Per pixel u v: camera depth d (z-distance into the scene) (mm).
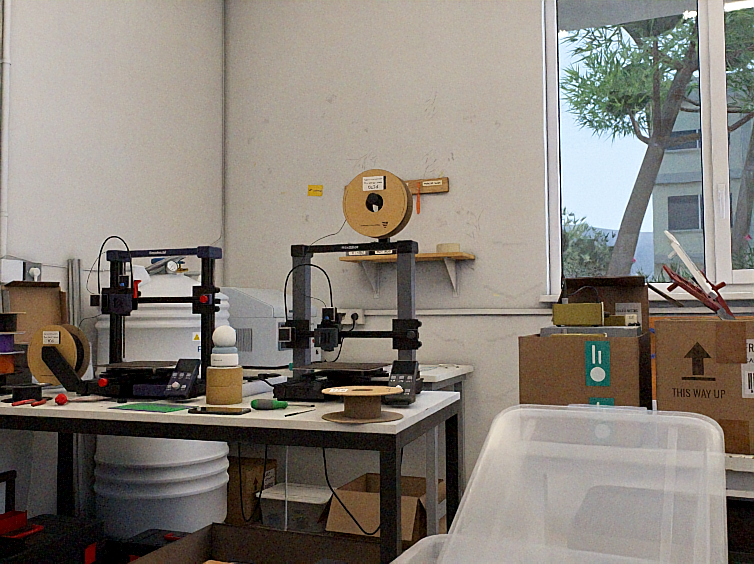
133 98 3384
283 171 3904
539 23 3395
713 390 1286
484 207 3460
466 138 3510
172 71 3655
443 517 3120
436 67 3586
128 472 2775
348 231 3737
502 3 3468
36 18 2875
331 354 3745
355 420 1672
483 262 3451
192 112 3800
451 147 3538
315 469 3753
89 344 2579
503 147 3437
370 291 3674
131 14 3386
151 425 1839
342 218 3753
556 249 3393
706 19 3182
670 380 1316
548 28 3452
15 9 2784
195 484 2840
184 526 2804
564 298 1637
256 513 3467
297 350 2235
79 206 3059
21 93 2799
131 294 2284
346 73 3780
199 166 3844
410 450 3554
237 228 4003
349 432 1665
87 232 3097
